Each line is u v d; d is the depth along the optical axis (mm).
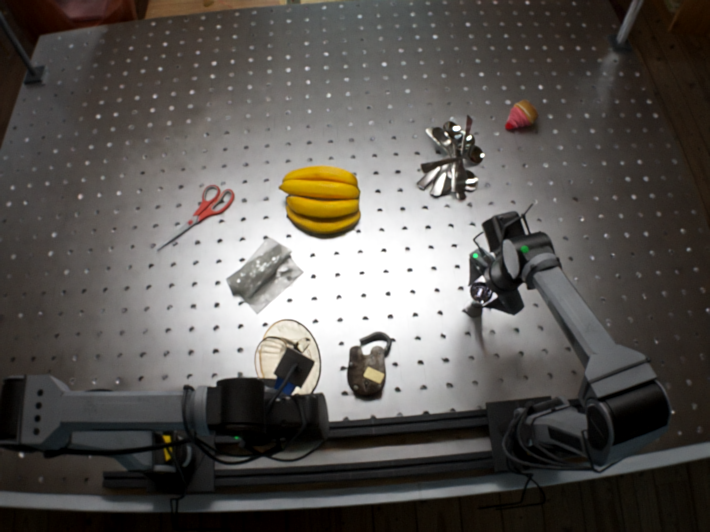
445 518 1717
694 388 1038
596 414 587
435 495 966
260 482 946
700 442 989
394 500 963
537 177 1263
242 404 581
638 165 1281
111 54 1463
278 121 1339
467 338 1094
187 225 1203
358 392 1029
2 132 2450
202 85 1398
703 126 2438
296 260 1172
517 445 947
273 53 1446
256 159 1289
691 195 1244
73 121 1355
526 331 1099
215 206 1228
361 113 1348
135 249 1187
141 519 1709
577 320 658
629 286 1140
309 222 1176
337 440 1009
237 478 954
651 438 583
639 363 599
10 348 1084
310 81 1397
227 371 1067
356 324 1109
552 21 1508
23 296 1145
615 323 1104
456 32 1480
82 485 964
